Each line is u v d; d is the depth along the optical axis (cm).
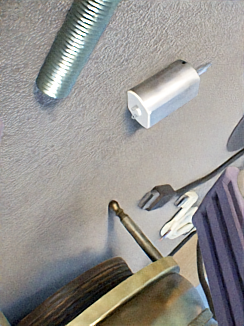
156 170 31.6
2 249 23.1
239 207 7.3
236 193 7.5
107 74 17.9
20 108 15.6
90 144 21.4
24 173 19.0
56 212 24.5
